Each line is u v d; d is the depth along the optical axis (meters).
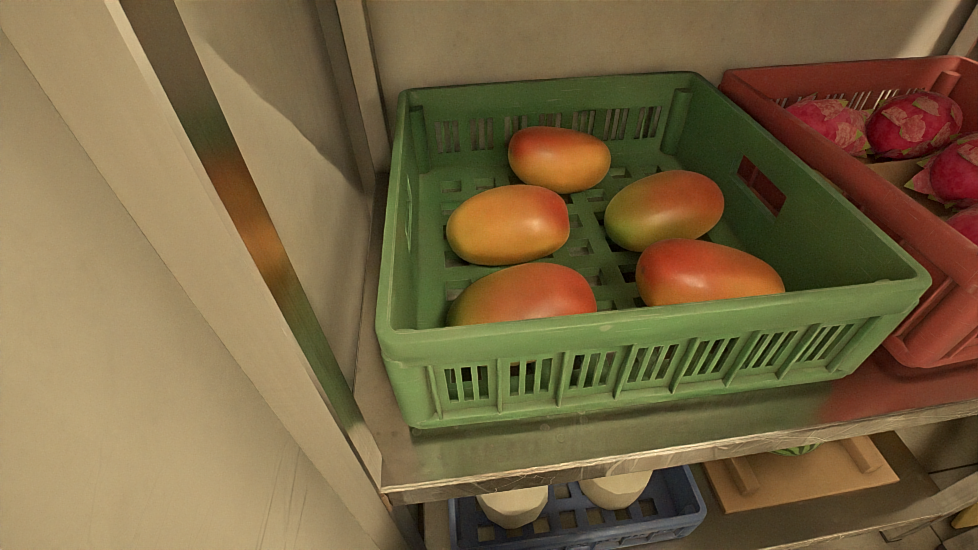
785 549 0.692
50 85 0.107
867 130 0.579
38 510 0.124
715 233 0.488
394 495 0.322
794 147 0.449
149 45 0.109
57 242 0.141
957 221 0.381
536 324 0.267
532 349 0.277
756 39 0.590
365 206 0.682
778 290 0.351
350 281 0.538
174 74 0.119
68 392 0.140
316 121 0.461
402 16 0.522
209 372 0.222
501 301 0.336
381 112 0.559
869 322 0.304
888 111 0.547
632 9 0.547
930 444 0.931
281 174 0.349
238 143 0.280
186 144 0.124
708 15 0.562
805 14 0.573
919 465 0.748
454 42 0.550
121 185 0.128
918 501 0.707
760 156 0.432
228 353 0.242
